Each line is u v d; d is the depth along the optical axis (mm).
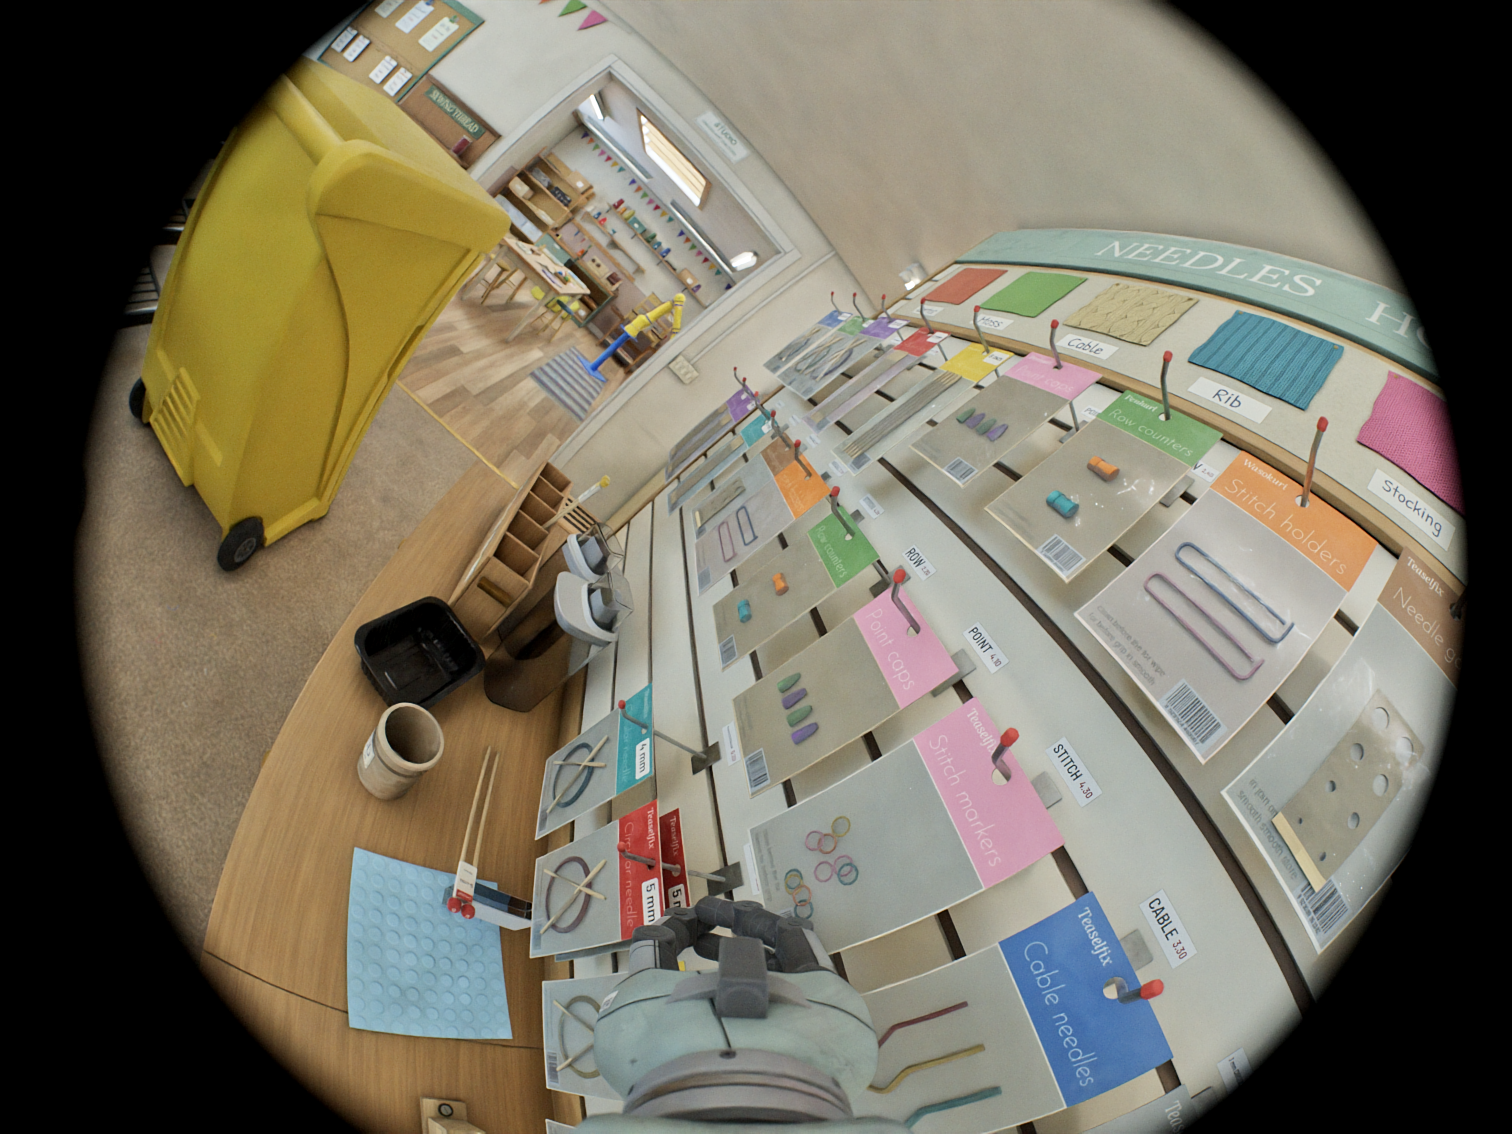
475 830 461
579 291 4351
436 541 713
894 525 505
